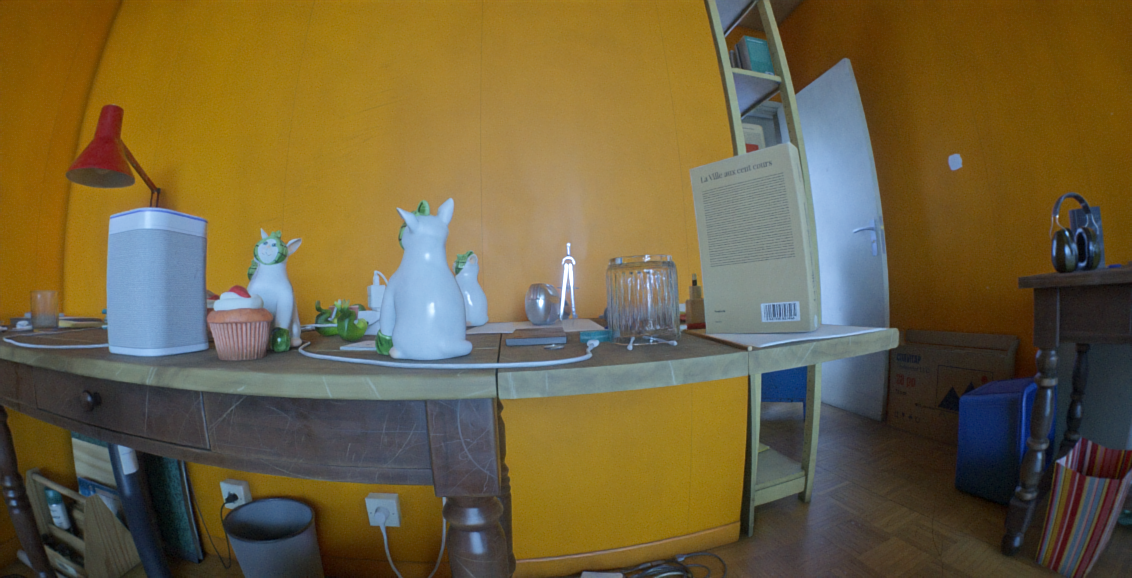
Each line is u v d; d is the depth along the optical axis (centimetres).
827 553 87.2
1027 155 92.4
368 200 99.4
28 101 55.5
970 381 119.1
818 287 123.5
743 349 34.7
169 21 91.9
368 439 38.9
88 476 73.2
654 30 112.1
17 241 59.3
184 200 91.8
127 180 65.3
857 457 143.6
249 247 94.4
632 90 109.8
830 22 204.6
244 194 94.8
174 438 35.8
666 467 105.1
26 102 54.6
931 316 156.9
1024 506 49.2
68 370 25.8
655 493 104.3
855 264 201.6
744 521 109.6
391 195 100.2
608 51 109.7
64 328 58.7
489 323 93.7
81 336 45.5
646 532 103.4
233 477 89.4
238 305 35.2
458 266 85.2
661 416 105.6
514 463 100.2
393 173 100.5
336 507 93.3
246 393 29.0
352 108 99.9
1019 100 90.3
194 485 87.0
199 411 36.6
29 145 60.3
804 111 234.9
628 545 102.5
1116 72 37.6
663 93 111.0
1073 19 49.3
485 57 105.1
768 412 231.5
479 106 104.2
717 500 106.5
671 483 105.0
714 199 48.0
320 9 99.8
